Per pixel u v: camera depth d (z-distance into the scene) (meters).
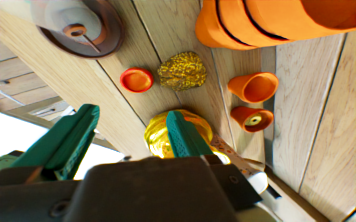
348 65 0.212
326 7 0.135
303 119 0.336
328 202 0.398
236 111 0.357
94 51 0.240
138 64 0.269
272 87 0.284
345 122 0.255
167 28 0.248
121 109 0.312
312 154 0.364
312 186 0.427
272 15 0.100
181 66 0.252
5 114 0.369
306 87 0.290
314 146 0.345
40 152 0.053
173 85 0.283
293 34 0.111
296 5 0.084
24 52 0.224
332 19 0.123
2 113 0.366
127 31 0.238
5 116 0.369
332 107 0.263
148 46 0.257
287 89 0.335
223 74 0.319
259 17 0.117
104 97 0.290
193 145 0.083
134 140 0.368
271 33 0.134
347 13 0.121
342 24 0.118
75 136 0.067
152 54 0.265
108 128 0.332
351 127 0.250
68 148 0.059
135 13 0.227
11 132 0.395
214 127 0.404
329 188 0.368
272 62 0.371
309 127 0.331
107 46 0.240
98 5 0.210
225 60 0.302
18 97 1.005
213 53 0.289
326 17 0.130
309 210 0.469
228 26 0.143
